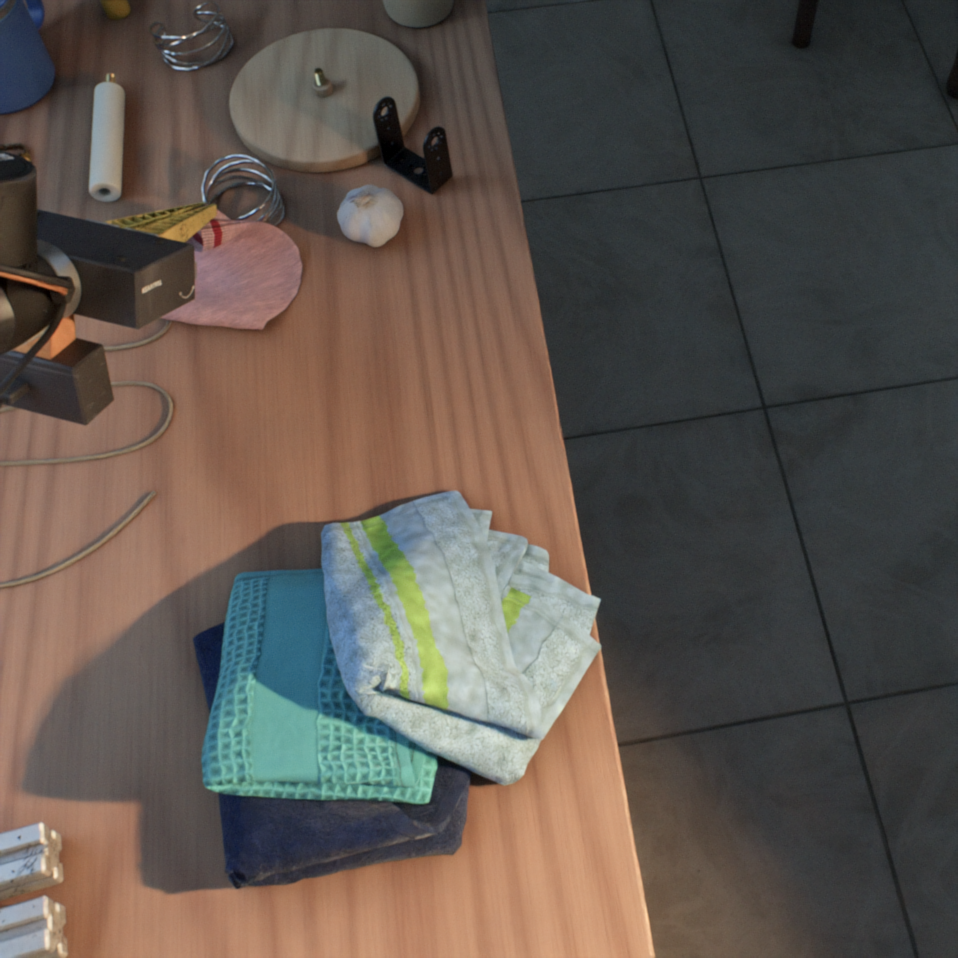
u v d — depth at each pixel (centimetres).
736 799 154.8
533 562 86.3
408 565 81.2
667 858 151.0
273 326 97.5
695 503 176.0
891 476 178.8
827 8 229.4
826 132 213.3
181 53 110.0
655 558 171.5
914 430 182.8
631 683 162.3
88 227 84.1
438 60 112.9
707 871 150.3
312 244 101.7
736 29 226.1
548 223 202.0
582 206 204.0
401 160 106.6
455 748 76.5
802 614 167.6
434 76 111.9
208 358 95.8
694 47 223.6
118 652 83.5
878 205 205.1
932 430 182.8
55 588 85.8
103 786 78.9
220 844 77.2
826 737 159.0
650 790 155.2
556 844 77.5
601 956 74.2
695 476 178.3
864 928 147.2
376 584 79.6
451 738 76.3
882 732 159.4
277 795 74.4
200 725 81.0
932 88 219.2
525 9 228.0
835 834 152.7
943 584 170.2
